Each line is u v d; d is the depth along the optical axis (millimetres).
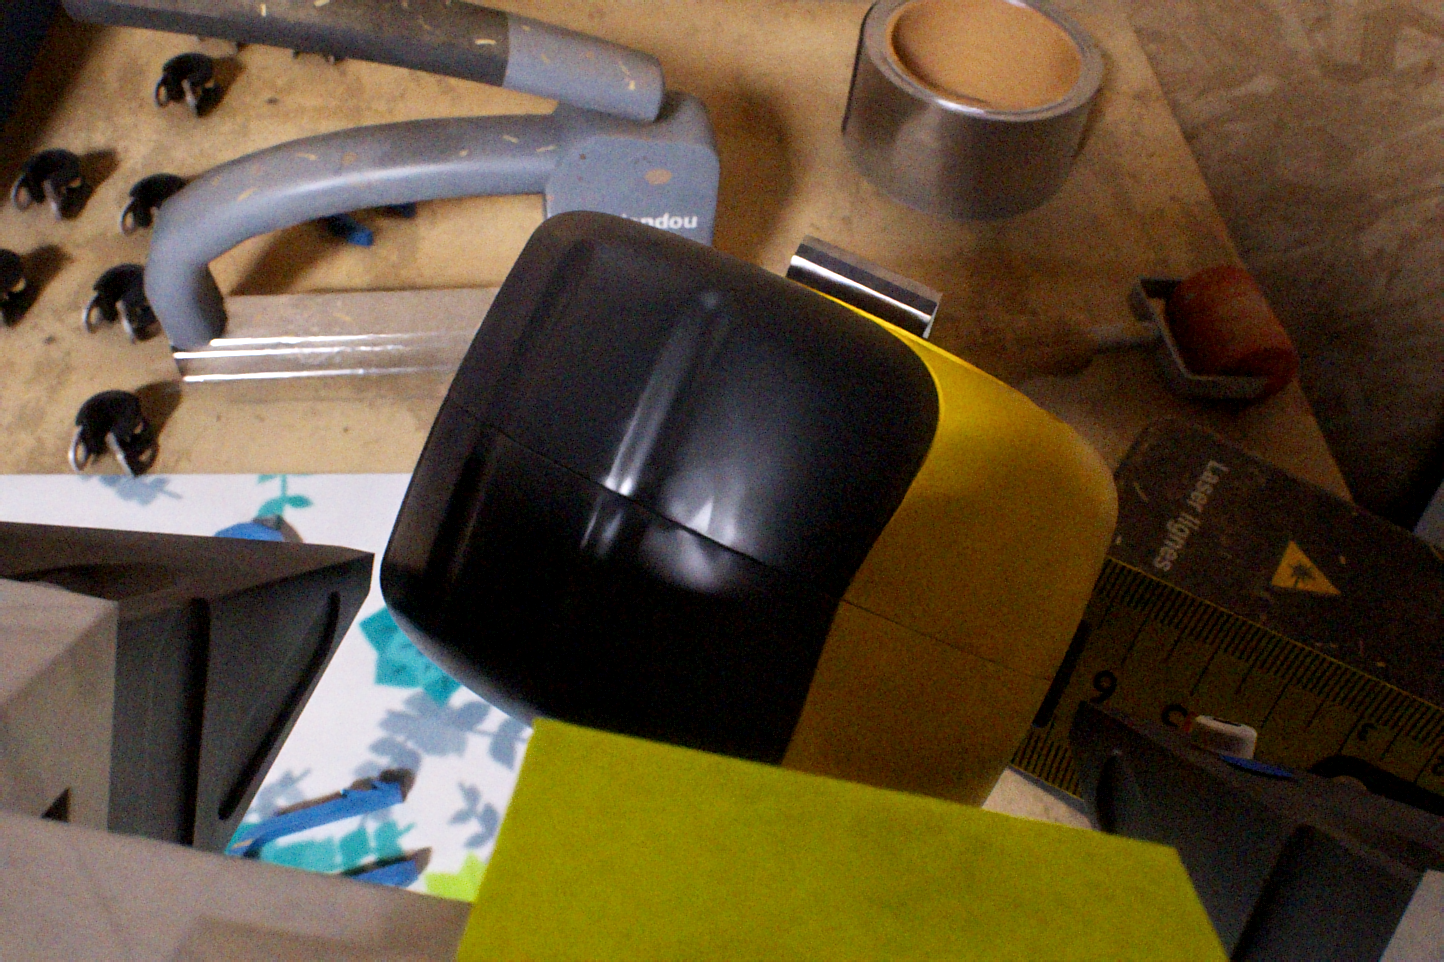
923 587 113
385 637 373
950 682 117
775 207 511
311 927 53
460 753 353
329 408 426
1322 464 453
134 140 500
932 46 548
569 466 113
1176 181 547
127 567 97
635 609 110
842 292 133
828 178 526
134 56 532
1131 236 521
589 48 359
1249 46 677
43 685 67
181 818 96
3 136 494
